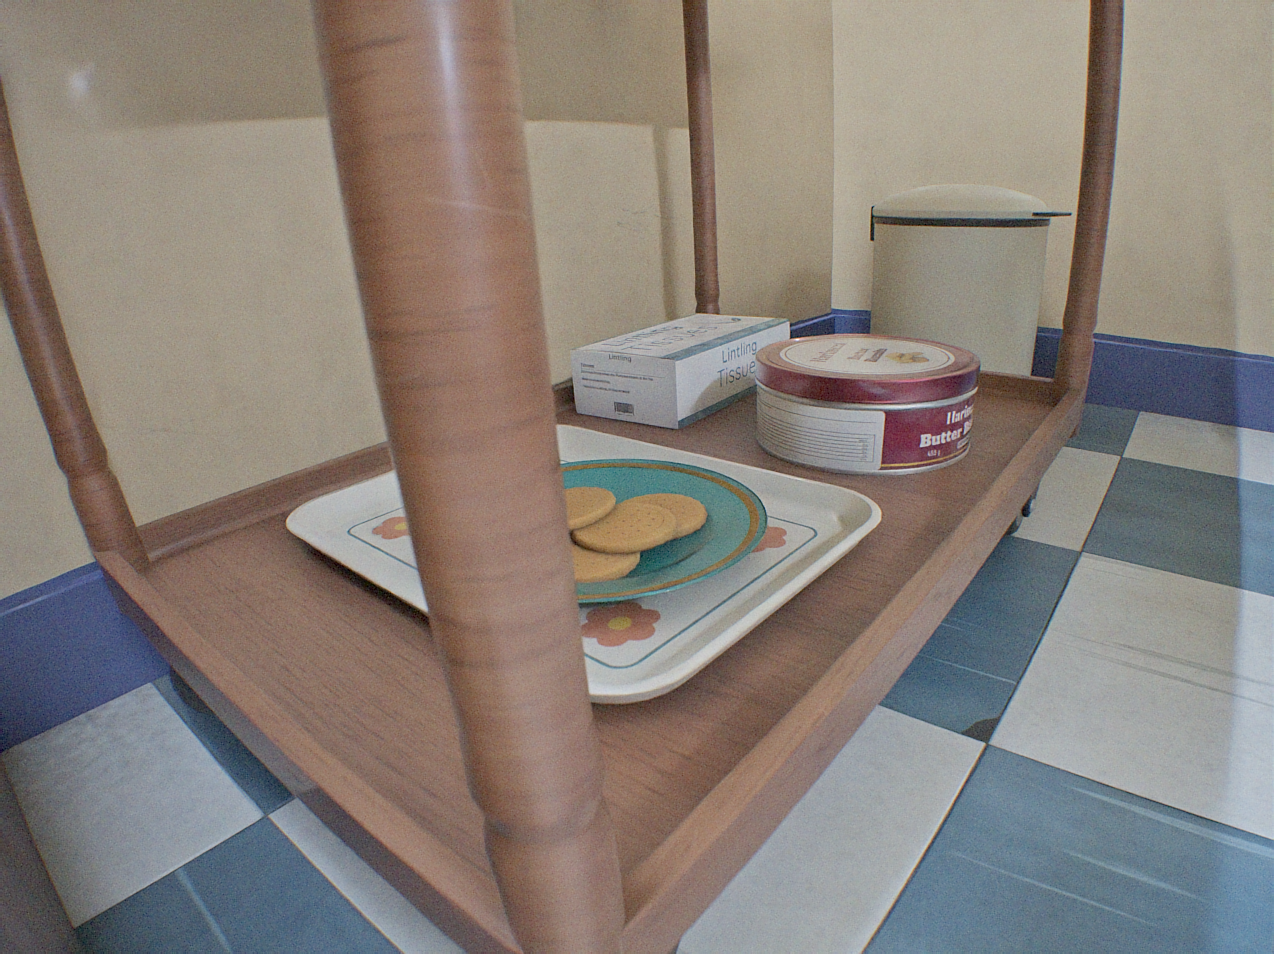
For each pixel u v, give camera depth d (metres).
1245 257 0.818
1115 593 0.543
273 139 0.491
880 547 0.400
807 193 1.093
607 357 0.630
